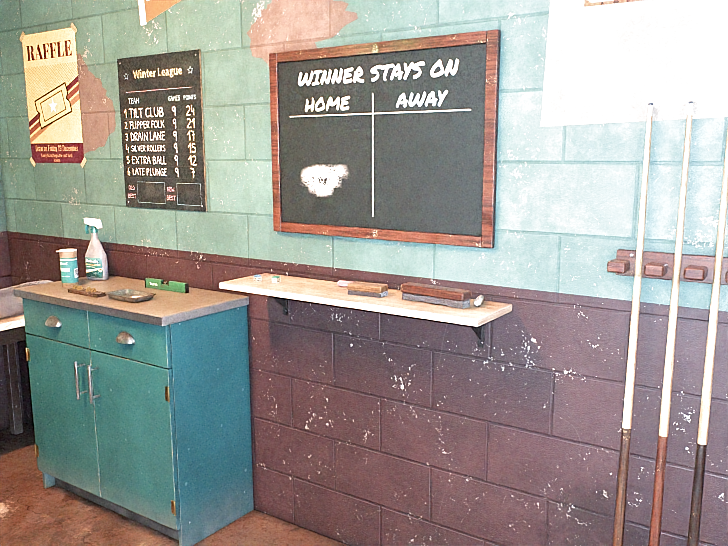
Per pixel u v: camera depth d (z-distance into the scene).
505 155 2.085
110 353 2.665
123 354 2.620
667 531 1.976
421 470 2.422
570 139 1.970
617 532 1.985
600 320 1.997
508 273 2.134
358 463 2.576
